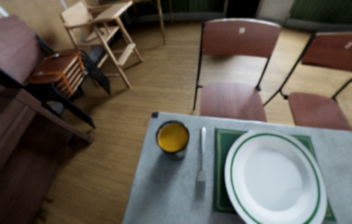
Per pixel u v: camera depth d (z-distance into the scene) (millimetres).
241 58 1637
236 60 1624
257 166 307
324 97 707
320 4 1631
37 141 882
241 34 629
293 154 301
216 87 844
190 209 285
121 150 1151
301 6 1729
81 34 1575
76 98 1587
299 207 239
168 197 304
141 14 2478
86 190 988
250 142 330
